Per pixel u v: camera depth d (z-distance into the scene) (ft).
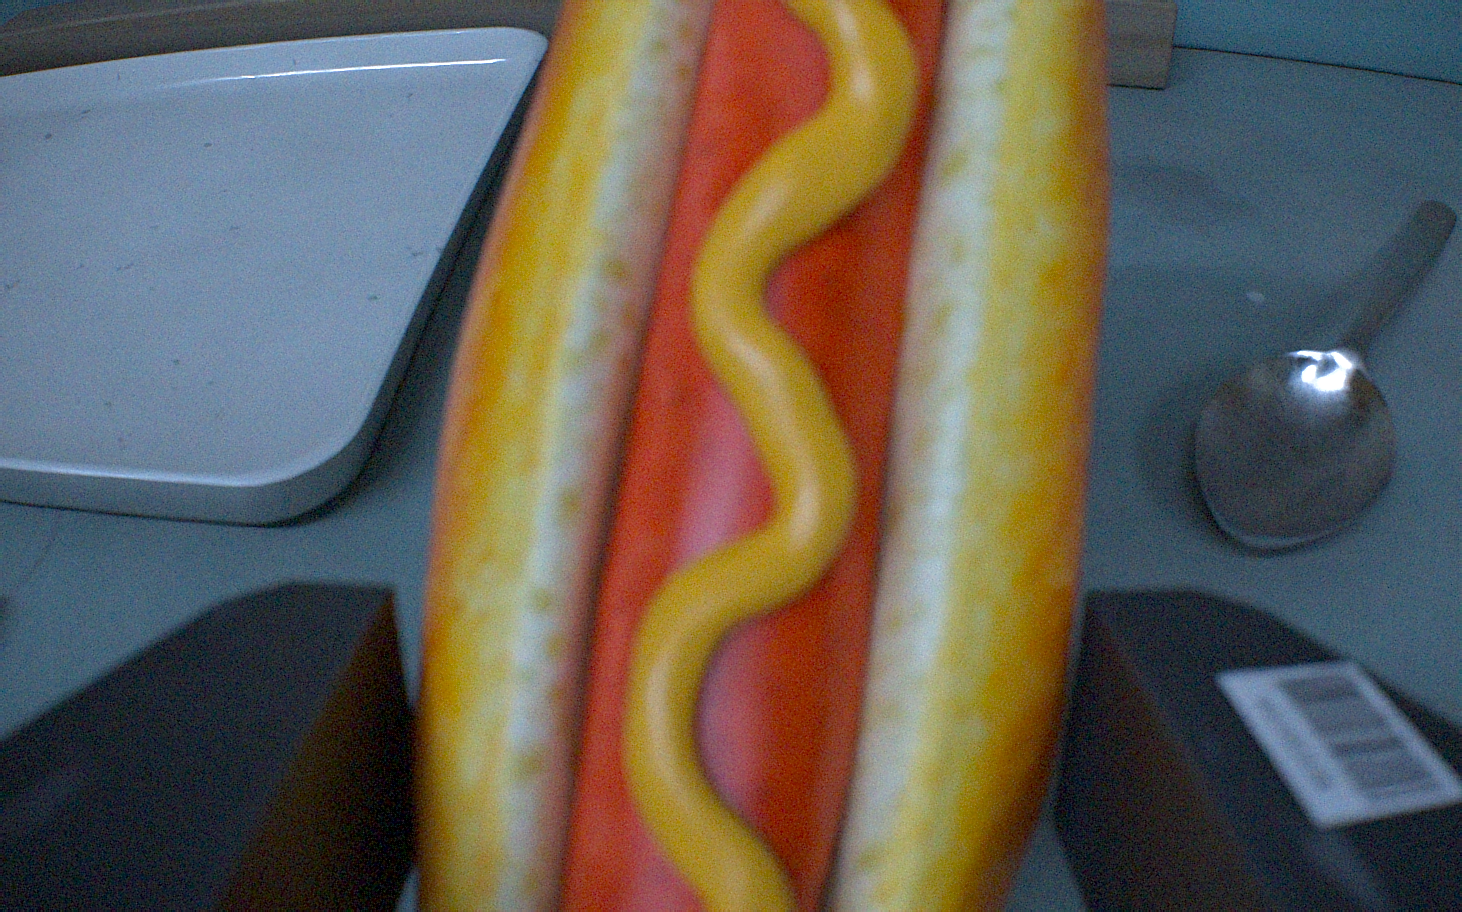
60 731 0.206
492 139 0.938
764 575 0.244
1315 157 1.102
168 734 0.214
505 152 1.007
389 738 0.283
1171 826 0.232
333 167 1.006
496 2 1.170
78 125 1.119
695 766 0.230
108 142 1.074
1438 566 0.632
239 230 0.911
